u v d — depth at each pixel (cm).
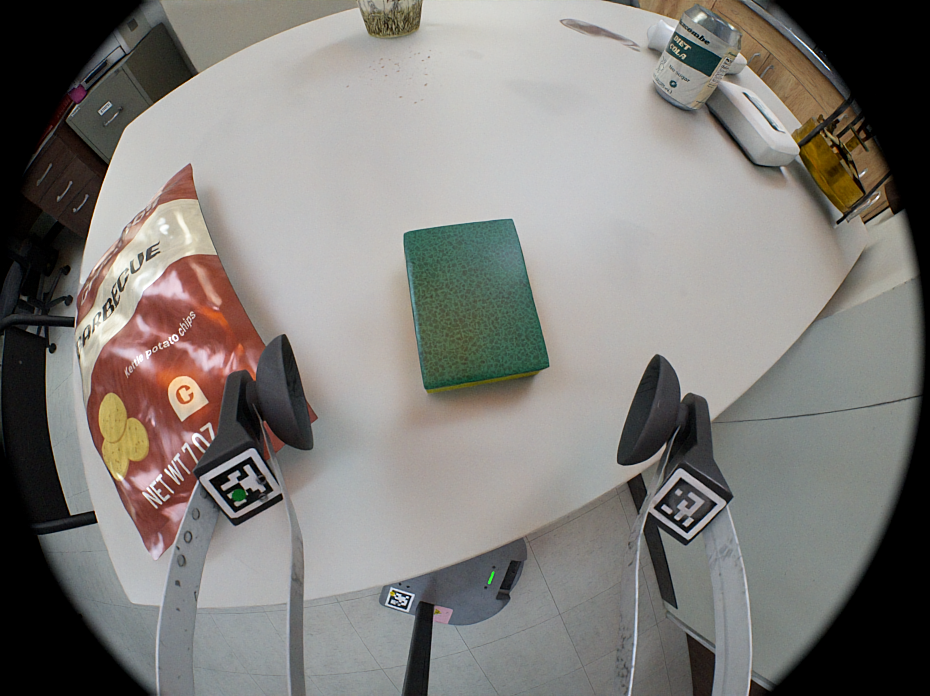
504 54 23.6
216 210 18.6
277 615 70.6
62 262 97.8
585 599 75.7
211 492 6.2
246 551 13.7
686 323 17.6
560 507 15.1
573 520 82.1
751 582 35.0
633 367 16.8
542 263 18.0
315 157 19.6
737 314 17.9
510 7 27.7
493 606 62.0
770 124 18.4
